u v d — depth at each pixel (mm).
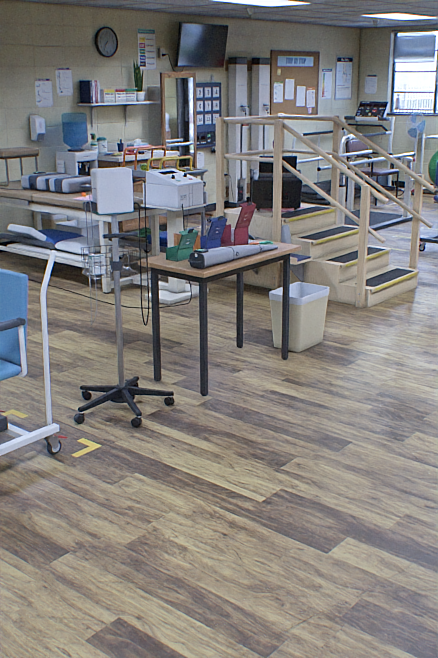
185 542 3133
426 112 12410
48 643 2578
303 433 4081
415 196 6709
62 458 3826
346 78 12708
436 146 12421
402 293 6687
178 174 6386
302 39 11630
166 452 3882
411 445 3944
